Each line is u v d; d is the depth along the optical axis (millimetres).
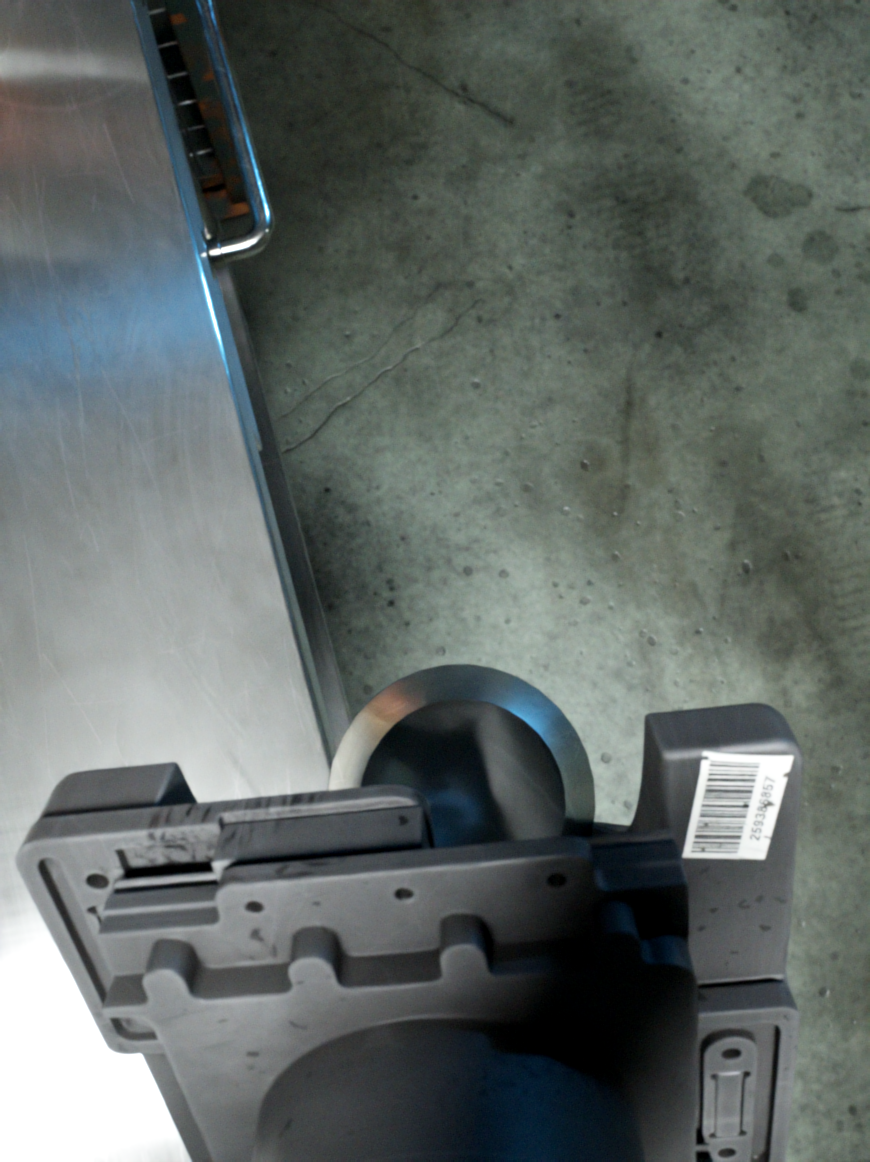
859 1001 1214
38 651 411
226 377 431
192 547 419
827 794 1252
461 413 1315
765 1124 172
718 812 140
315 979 124
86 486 422
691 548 1295
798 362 1338
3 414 426
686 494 1306
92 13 456
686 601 1284
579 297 1344
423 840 130
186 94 1374
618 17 1410
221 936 128
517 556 1287
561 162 1373
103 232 439
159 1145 383
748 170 1379
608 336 1336
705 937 154
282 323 1327
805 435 1323
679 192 1371
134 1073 387
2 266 436
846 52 1412
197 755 406
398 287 1339
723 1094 165
